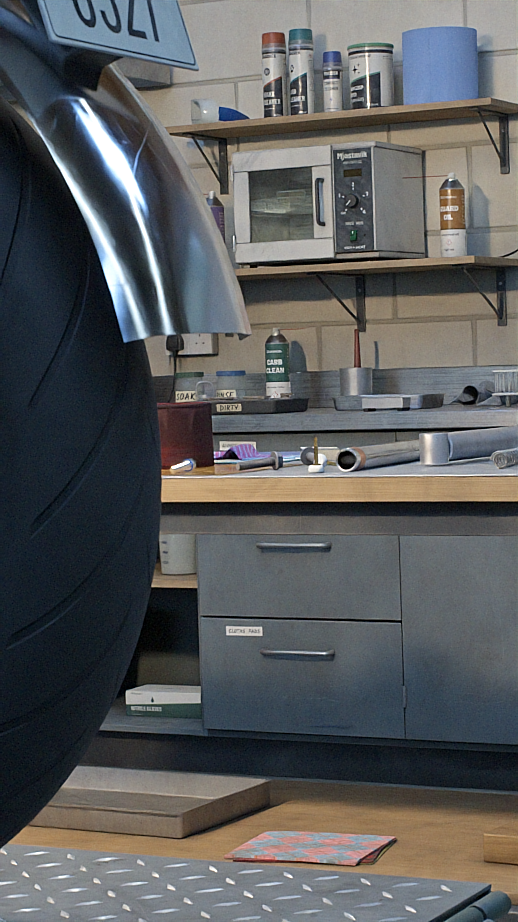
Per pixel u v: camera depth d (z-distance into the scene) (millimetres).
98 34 1383
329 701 5405
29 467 1391
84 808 3725
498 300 5775
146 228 1363
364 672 5357
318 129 5965
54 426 1386
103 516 1396
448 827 3658
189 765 5673
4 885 1782
